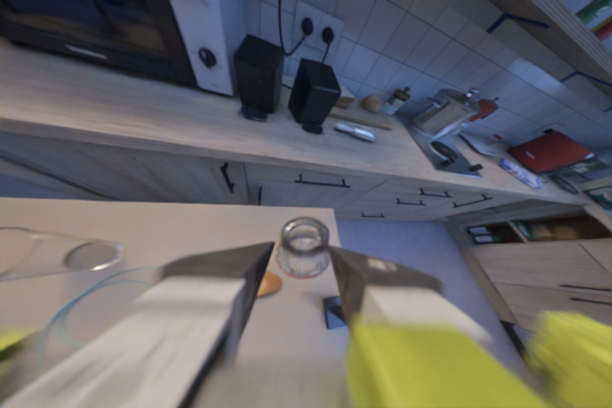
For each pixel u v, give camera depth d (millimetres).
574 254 973
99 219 263
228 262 50
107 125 258
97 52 291
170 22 258
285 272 112
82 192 552
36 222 238
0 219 229
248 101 384
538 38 510
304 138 405
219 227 313
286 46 508
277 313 266
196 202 673
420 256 1406
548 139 820
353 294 55
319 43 498
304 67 330
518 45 541
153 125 286
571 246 984
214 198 637
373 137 510
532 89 692
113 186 495
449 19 465
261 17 444
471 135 862
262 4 421
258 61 301
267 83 333
